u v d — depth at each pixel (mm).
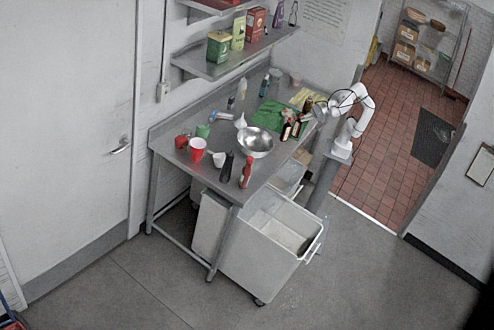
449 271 1957
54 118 1686
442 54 4150
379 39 5265
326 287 2185
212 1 1768
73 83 1669
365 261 2295
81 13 1522
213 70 1925
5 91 1444
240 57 2052
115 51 1756
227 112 2474
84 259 2442
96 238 2415
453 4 3626
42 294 2304
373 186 2950
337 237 2542
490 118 1503
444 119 3773
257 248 1942
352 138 3567
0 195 1666
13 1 1290
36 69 1499
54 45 1505
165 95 2094
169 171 2637
